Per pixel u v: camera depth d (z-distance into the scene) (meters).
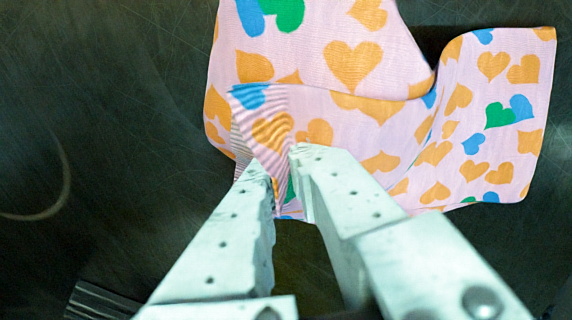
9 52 0.125
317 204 0.093
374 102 0.092
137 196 0.173
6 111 0.142
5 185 0.169
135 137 0.152
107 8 0.118
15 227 0.189
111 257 0.204
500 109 0.140
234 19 0.106
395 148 0.107
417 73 0.088
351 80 0.095
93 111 0.144
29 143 0.153
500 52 0.125
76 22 0.120
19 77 0.132
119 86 0.137
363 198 0.079
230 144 0.138
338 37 0.094
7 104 0.140
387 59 0.088
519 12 0.120
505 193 0.164
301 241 0.195
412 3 0.120
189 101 0.142
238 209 0.085
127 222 0.185
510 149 0.150
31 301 0.243
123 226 0.187
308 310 0.242
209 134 0.140
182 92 0.140
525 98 0.133
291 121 0.103
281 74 0.106
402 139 0.104
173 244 0.196
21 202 0.176
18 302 0.246
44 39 0.123
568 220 0.196
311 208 0.100
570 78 0.136
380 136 0.101
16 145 0.153
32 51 0.126
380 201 0.077
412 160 0.121
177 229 0.188
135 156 0.158
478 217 0.188
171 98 0.141
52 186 0.169
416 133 0.105
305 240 0.195
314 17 0.095
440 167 0.160
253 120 0.096
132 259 0.205
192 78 0.136
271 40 0.103
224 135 0.135
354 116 0.096
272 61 0.106
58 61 0.129
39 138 0.151
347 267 0.068
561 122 0.150
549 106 0.145
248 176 0.098
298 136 0.108
